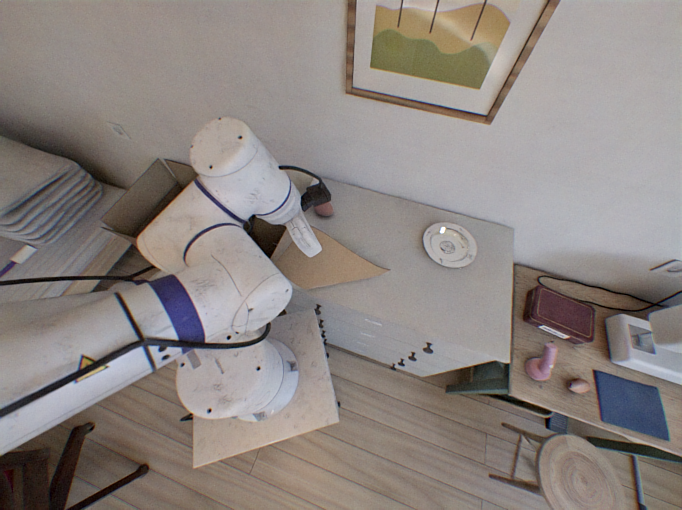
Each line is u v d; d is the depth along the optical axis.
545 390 0.888
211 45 0.769
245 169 0.373
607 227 0.842
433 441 1.429
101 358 0.236
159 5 0.722
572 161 0.708
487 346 0.756
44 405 0.220
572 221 0.866
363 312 0.798
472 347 0.754
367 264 0.749
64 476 1.229
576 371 0.918
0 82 1.277
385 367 1.603
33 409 0.215
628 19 0.472
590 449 1.045
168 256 0.396
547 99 0.611
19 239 1.434
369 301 0.815
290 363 0.713
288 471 1.358
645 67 0.515
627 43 0.497
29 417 0.215
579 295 1.053
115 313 0.262
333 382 1.559
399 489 1.331
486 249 0.910
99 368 0.243
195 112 1.016
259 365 0.461
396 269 0.868
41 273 1.430
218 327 0.326
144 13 0.755
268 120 0.931
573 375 0.911
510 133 0.700
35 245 1.512
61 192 1.411
